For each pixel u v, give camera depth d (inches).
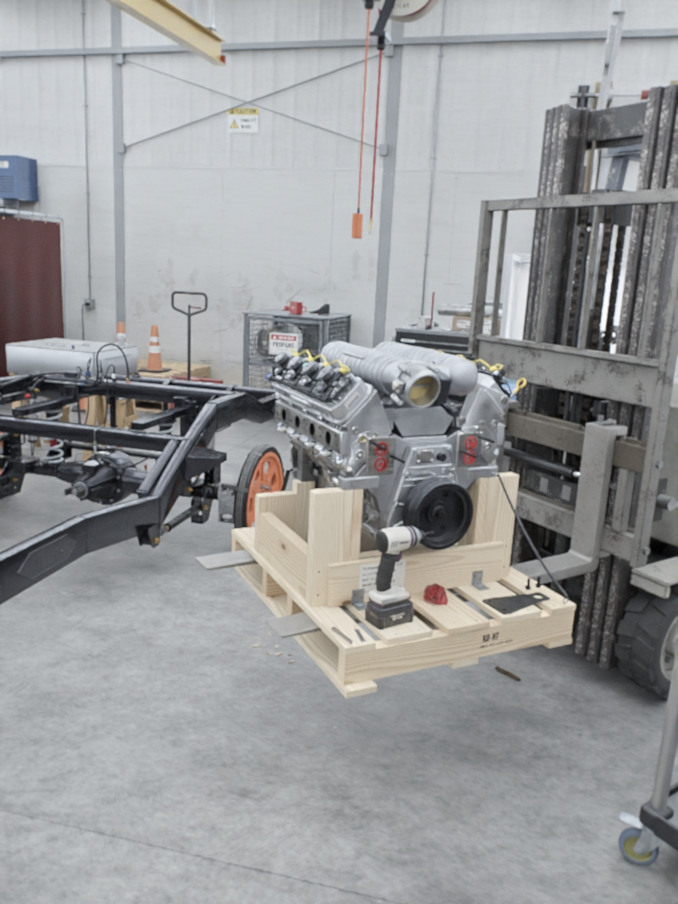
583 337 105.61
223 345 329.96
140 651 118.48
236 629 127.05
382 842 81.58
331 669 80.50
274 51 297.95
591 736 102.24
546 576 100.49
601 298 108.00
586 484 104.59
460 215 290.81
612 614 111.26
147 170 323.35
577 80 270.15
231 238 318.90
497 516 93.48
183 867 76.93
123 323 309.52
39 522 172.53
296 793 88.47
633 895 76.19
